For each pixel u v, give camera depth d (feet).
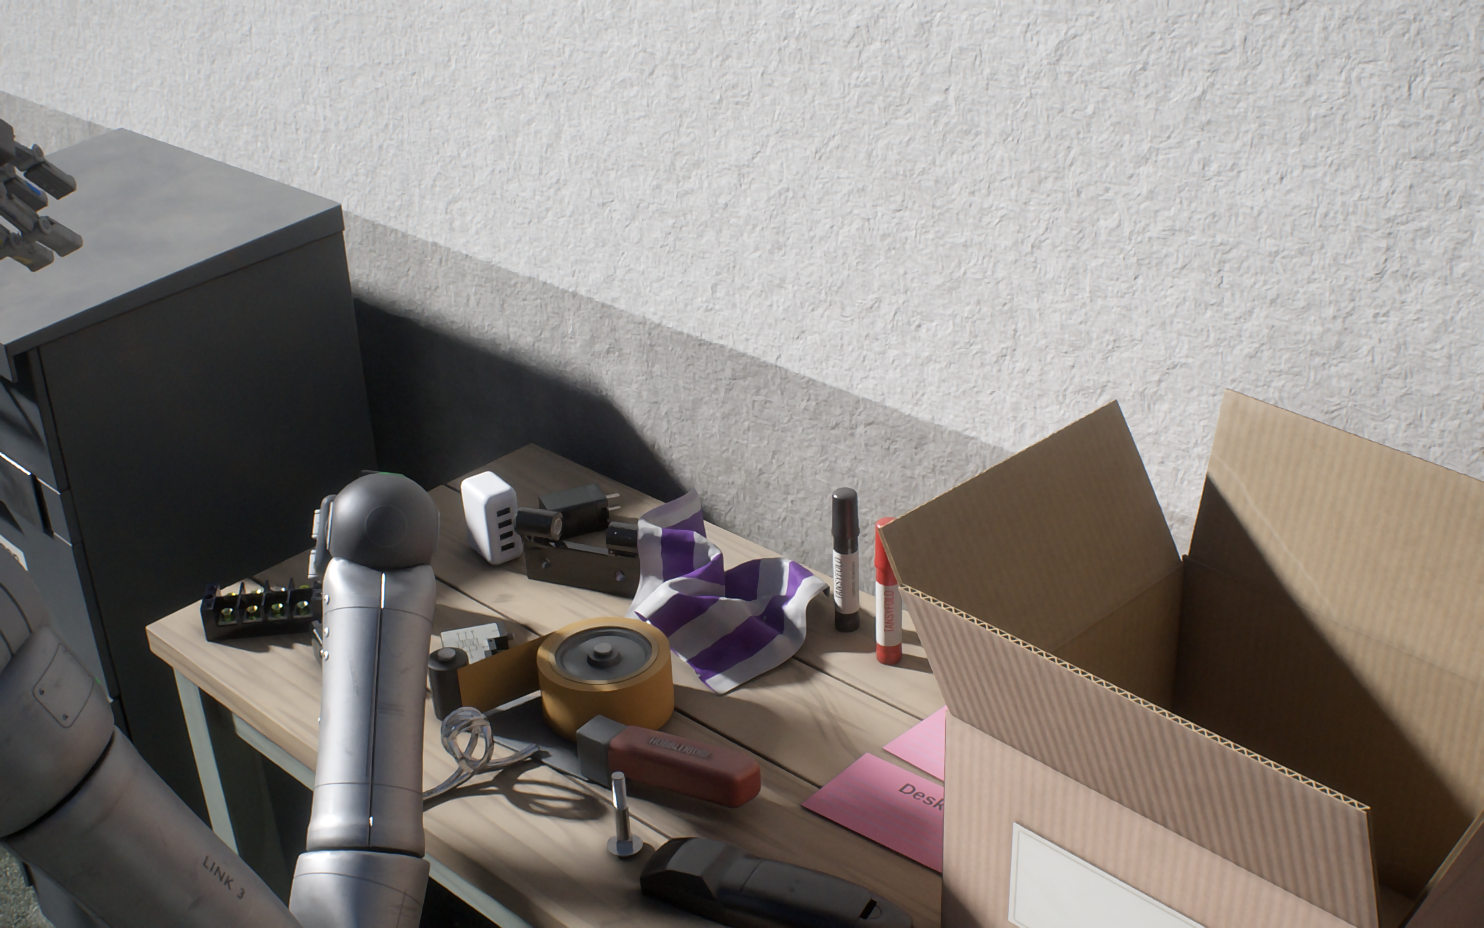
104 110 7.570
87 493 5.508
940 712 4.556
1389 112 3.552
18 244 4.633
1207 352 4.100
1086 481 3.850
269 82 6.523
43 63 7.854
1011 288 4.445
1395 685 3.654
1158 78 3.920
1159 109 3.949
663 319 5.431
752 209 4.988
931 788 4.293
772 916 3.848
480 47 5.570
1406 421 3.788
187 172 6.264
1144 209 4.078
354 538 3.777
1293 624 3.807
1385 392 3.800
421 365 6.477
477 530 5.283
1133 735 3.016
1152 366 4.227
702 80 4.937
